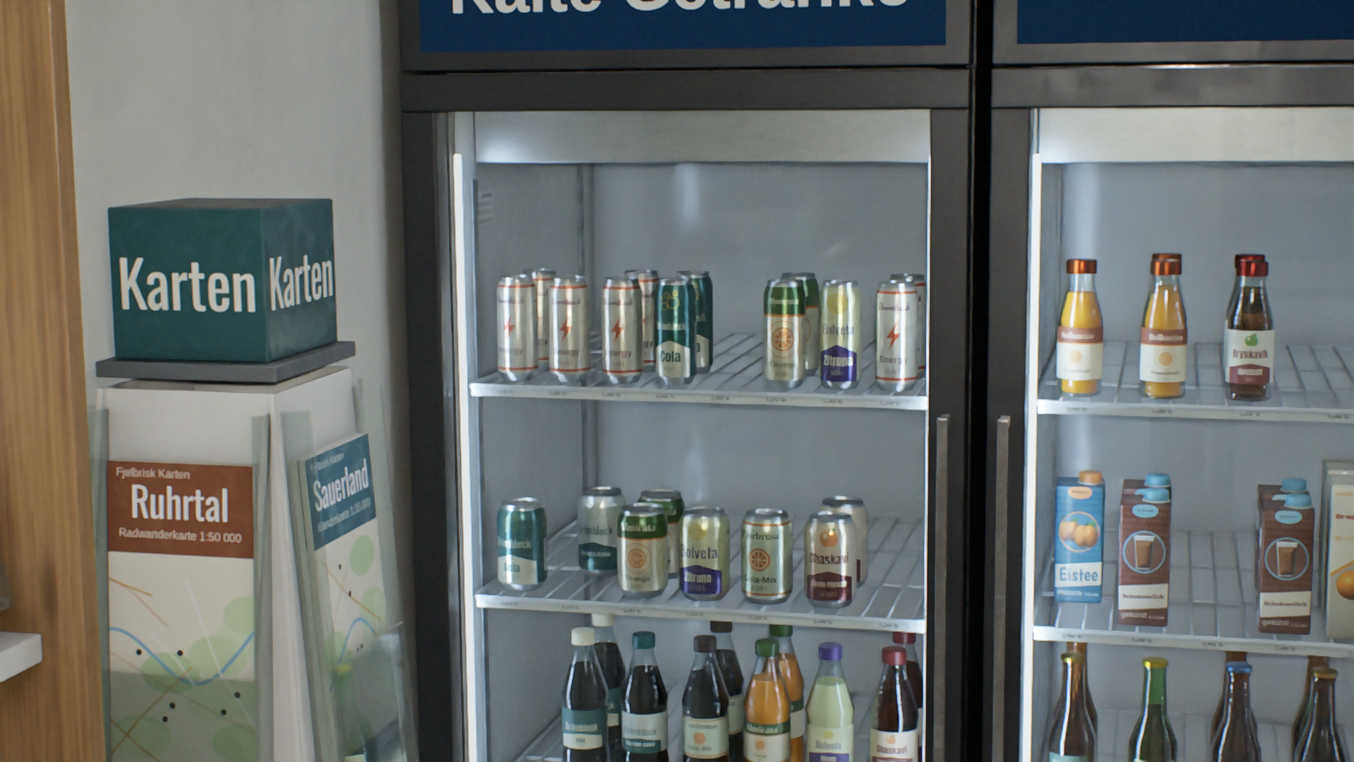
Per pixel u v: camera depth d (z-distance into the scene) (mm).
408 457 2561
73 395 1206
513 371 2555
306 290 1453
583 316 2535
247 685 1398
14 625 1237
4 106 1186
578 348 2536
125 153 1851
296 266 1436
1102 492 2487
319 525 1422
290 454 1409
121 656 1421
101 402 1421
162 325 1412
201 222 1392
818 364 2579
